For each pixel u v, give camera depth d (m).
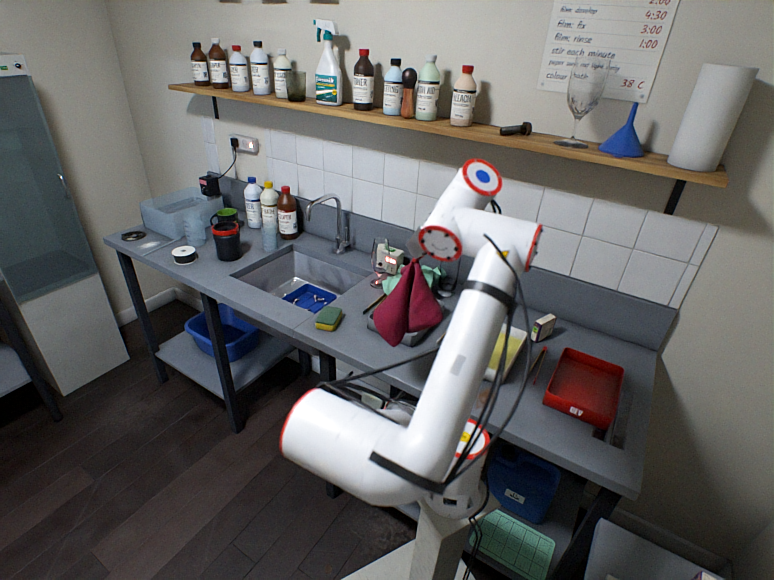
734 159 1.062
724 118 0.935
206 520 1.719
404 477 0.558
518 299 1.558
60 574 1.509
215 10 1.750
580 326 1.465
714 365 1.306
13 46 1.860
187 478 1.874
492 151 1.394
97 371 2.353
